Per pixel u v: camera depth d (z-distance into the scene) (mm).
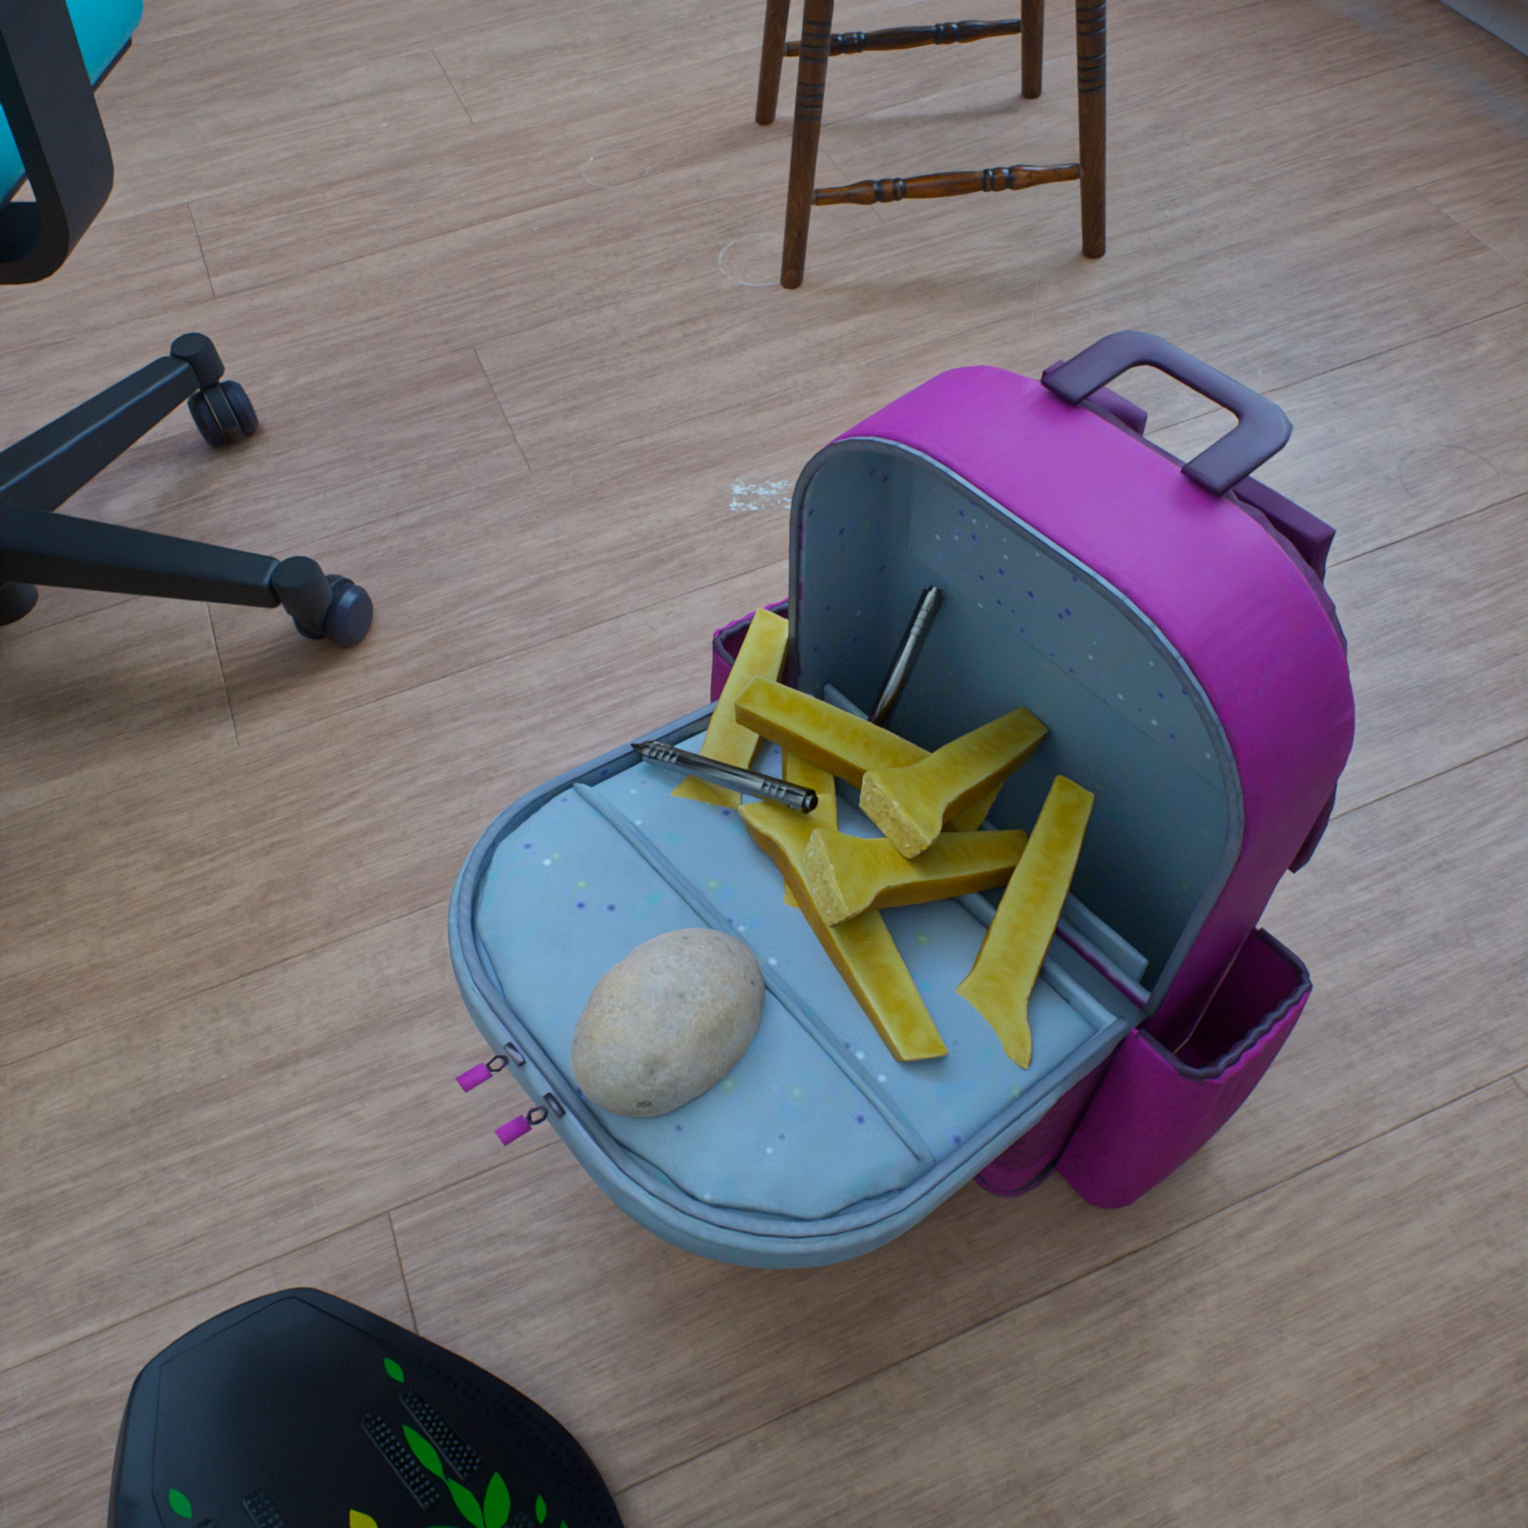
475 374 1224
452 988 862
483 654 1026
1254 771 511
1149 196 1322
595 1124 545
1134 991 663
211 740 993
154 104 1547
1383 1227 741
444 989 862
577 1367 724
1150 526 522
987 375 590
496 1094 818
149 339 1285
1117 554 514
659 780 691
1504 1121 771
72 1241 781
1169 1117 632
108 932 902
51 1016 868
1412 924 847
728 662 756
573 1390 718
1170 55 1474
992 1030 607
